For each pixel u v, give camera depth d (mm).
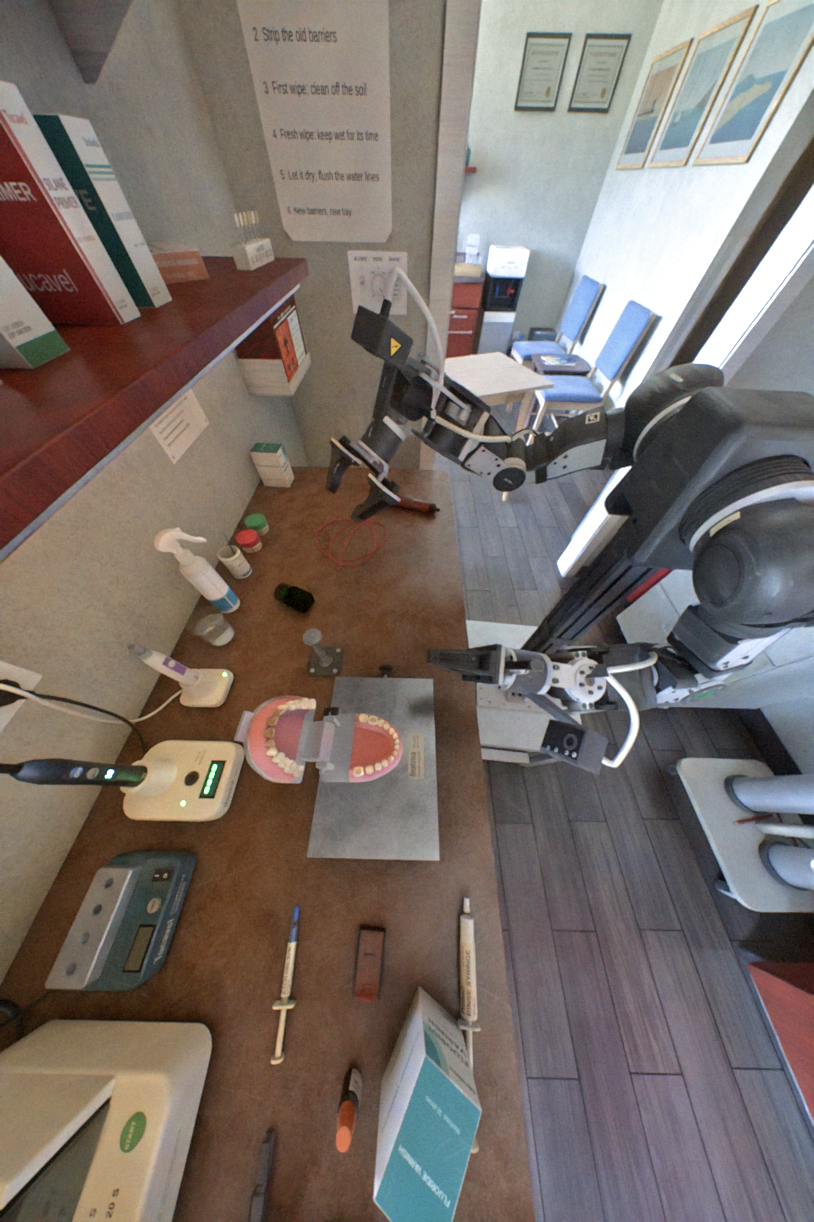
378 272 761
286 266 452
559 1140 742
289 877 357
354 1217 240
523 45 1963
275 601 589
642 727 1310
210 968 315
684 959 918
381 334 315
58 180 216
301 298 808
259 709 245
